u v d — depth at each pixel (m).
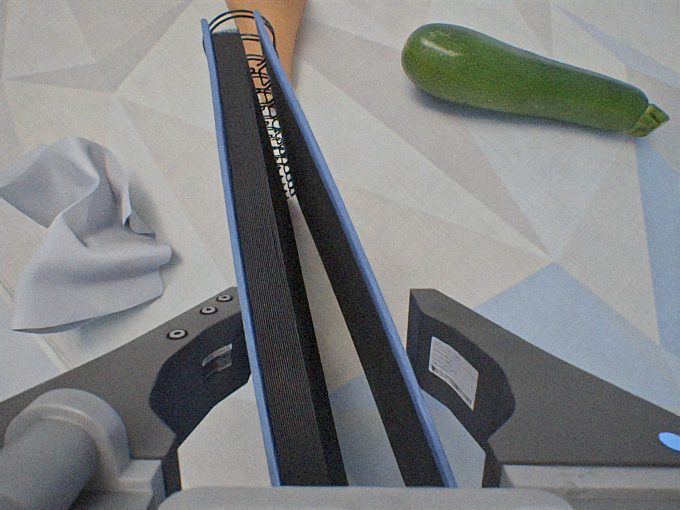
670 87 0.331
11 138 0.319
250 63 0.302
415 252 0.298
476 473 0.264
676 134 0.321
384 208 0.306
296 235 0.301
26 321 0.228
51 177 0.264
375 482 0.263
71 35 0.342
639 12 0.348
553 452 0.066
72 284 0.249
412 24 0.345
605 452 0.066
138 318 0.287
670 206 0.307
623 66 0.336
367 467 0.265
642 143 0.319
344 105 0.327
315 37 0.342
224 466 0.265
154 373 0.087
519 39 0.341
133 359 0.092
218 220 0.304
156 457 0.065
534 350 0.097
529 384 0.084
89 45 0.339
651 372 0.279
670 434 0.069
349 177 0.312
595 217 0.305
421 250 0.299
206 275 0.294
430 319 0.117
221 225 0.303
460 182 0.311
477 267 0.296
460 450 0.267
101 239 0.266
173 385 0.096
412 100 0.328
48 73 0.333
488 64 0.279
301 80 0.332
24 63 0.335
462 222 0.304
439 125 0.323
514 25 0.345
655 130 0.322
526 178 0.312
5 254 0.297
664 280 0.294
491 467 0.067
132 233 0.281
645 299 0.291
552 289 0.292
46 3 0.349
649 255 0.298
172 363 0.095
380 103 0.327
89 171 0.254
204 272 0.295
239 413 0.272
